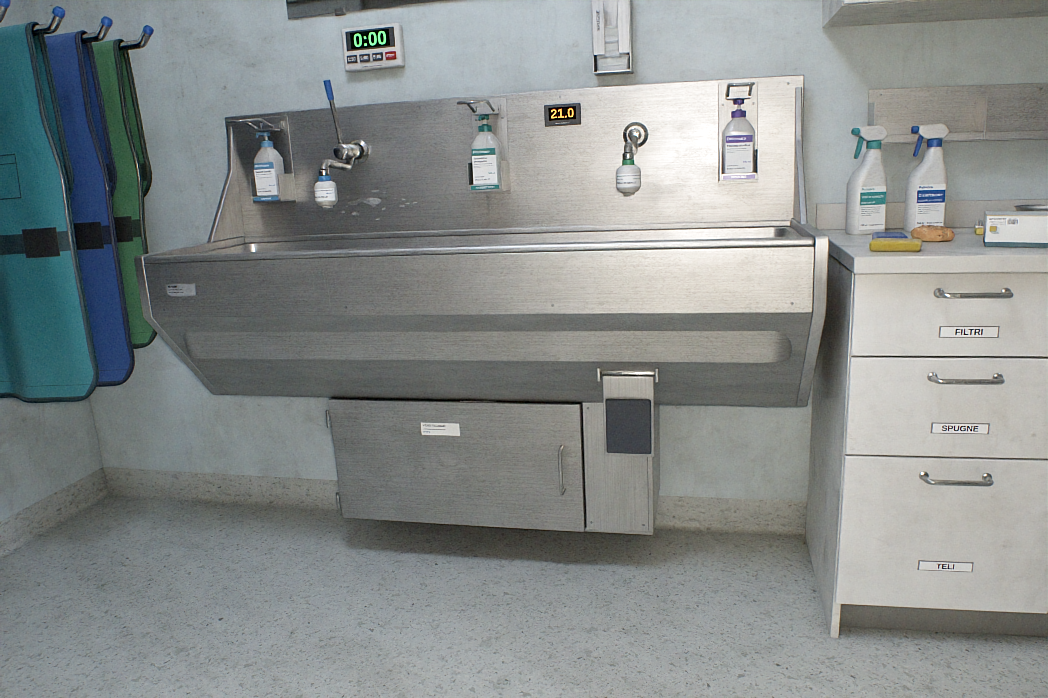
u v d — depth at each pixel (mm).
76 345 1966
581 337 1755
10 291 1951
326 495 2617
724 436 2262
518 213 2157
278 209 2315
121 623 1968
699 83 1968
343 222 2279
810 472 2166
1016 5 1666
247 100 2329
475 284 1735
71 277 1920
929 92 1915
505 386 1983
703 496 2323
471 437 2076
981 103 1857
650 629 1850
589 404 1992
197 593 2105
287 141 2250
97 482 2780
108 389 2718
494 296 1732
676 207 2058
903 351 1559
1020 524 1591
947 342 1535
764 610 1898
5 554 2366
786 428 2216
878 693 1573
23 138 1836
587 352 1765
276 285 1846
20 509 2449
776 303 1600
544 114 2069
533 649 1797
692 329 1689
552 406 2003
